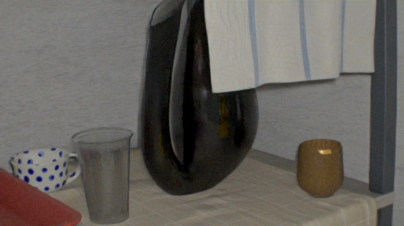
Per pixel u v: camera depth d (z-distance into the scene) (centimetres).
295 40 78.4
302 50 79.4
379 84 101.5
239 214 99.8
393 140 103.8
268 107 139.5
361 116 117.3
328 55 81.7
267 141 141.7
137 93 142.7
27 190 97.2
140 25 140.4
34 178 109.3
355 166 120.5
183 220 98.4
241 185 113.4
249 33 74.2
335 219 97.2
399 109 109.4
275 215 98.5
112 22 136.4
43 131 131.4
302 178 103.8
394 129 103.5
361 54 86.3
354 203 100.7
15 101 126.8
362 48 86.1
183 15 146.2
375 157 104.7
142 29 140.8
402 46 106.5
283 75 78.3
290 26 77.5
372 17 85.3
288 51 77.9
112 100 139.4
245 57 74.5
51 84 130.8
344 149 122.3
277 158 128.9
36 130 130.4
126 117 142.0
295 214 98.4
